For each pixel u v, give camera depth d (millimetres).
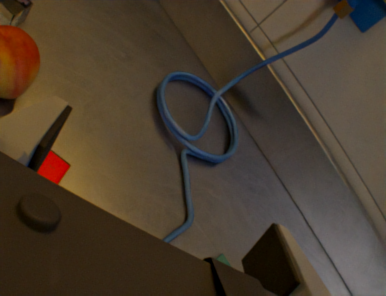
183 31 708
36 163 96
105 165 489
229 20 647
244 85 670
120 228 62
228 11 643
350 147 607
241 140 672
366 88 563
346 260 653
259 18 631
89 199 454
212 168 599
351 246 640
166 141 569
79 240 54
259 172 661
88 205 62
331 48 577
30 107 104
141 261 58
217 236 544
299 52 610
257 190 638
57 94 493
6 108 440
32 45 411
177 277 60
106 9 623
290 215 660
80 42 557
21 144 85
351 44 556
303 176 657
